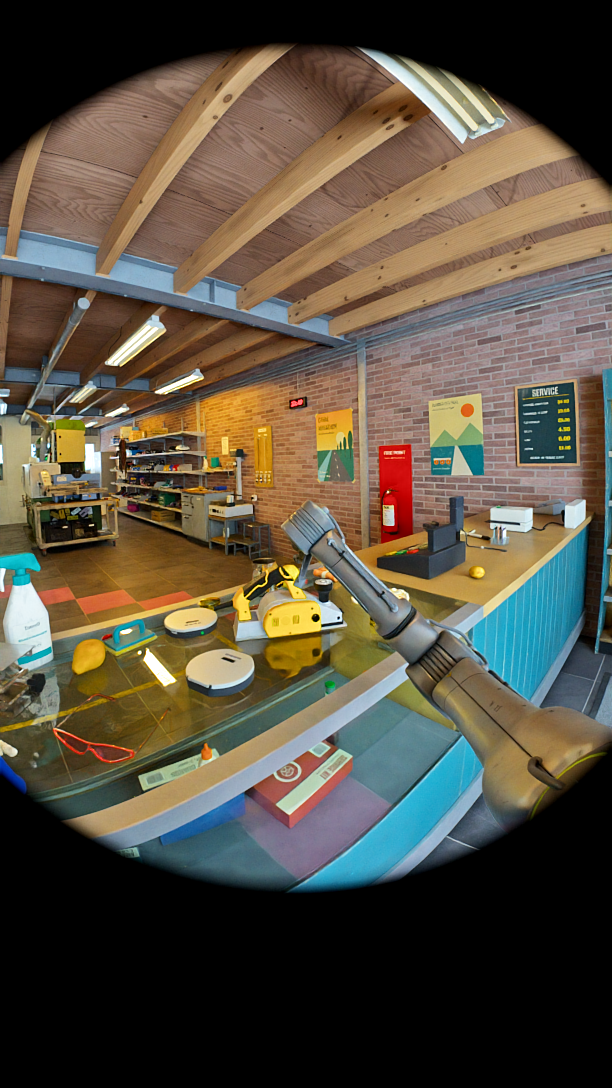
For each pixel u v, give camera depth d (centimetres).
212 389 660.3
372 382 393.0
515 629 134.4
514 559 145.1
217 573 450.1
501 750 27.4
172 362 554.0
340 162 151.9
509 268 257.4
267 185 188.4
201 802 43.4
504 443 293.6
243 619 90.1
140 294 271.9
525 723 27.9
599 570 242.2
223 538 569.0
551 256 234.2
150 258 260.2
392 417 375.4
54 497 571.7
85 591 386.4
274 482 530.7
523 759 24.3
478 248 222.1
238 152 165.0
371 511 400.1
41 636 73.9
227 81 107.6
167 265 271.4
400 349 365.0
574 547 209.6
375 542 397.7
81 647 72.4
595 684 188.1
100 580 425.4
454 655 51.9
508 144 145.3
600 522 242.1
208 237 239.0
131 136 147.1
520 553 153.2
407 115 123.6
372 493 398.3
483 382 304.7
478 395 307.8
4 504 830.6
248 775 48.5
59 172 161.8
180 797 42.6
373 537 399.8
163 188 163.0
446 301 325.0
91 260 243.2
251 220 200.5
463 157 163.2
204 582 417.3
